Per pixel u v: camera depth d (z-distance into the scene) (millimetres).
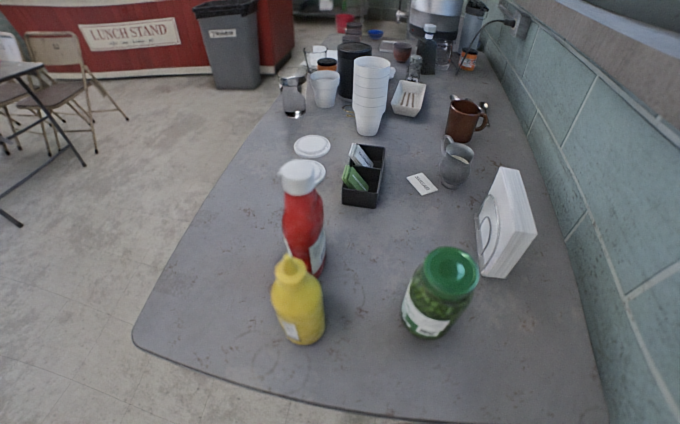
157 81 2805
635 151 402
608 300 422
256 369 400
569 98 615
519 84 932
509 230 434
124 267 1326
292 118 829
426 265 363
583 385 372
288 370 402
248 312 458
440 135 791
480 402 370
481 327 447
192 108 2352
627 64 395
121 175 1788
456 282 349
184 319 442
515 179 487
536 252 543
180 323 437
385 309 469
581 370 388
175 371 1028
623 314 383
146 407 921
